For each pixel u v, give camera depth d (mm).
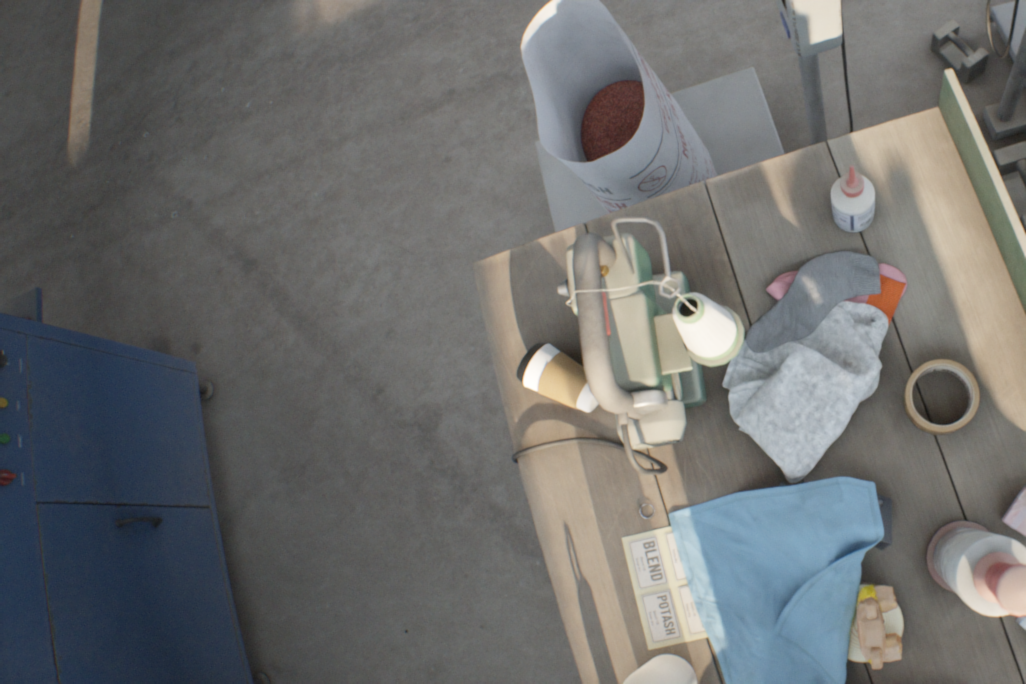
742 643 948
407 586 1820
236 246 2044
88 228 2092
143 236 2072
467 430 1901
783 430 983
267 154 2106
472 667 1773
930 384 1022
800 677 947
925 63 2071
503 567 1825
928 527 983
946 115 1077
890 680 944
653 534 992
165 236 2066
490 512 1855
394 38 2169
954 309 1042
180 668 1472
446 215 2030
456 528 1848
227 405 1939
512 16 2161
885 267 1056
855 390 975
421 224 2028
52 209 2118
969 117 993
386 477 1881
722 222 1080
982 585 694
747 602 963
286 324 1983
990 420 1009
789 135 2038
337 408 1925
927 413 1018
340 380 1942
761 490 966
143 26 2262
